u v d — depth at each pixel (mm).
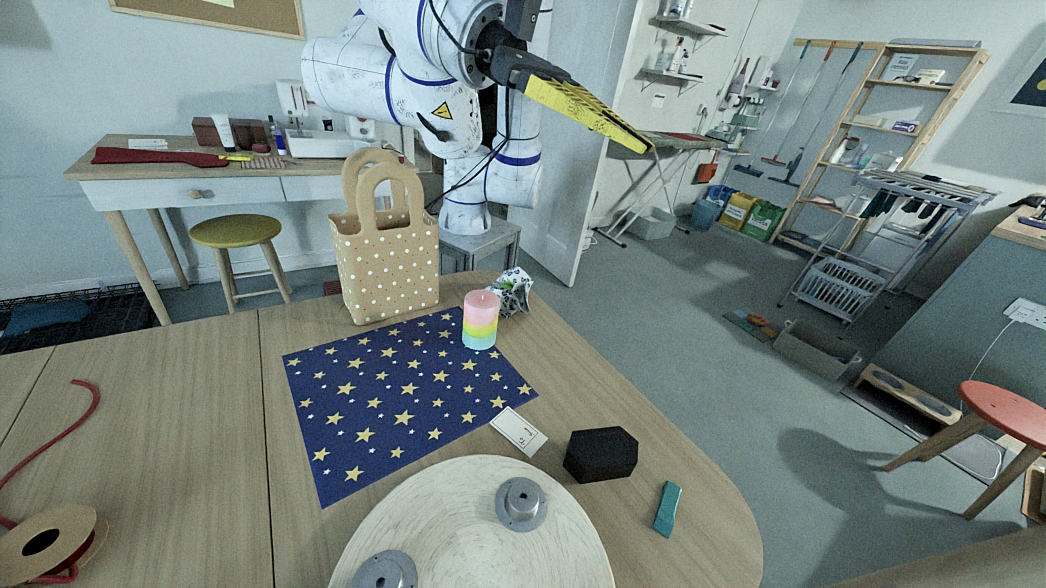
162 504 401
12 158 1338
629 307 2275
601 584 378
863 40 3067
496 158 1098
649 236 3253
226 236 1446
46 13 1216
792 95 3555
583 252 2808
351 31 507
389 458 483
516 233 1381
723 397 1715
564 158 2152
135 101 1428
